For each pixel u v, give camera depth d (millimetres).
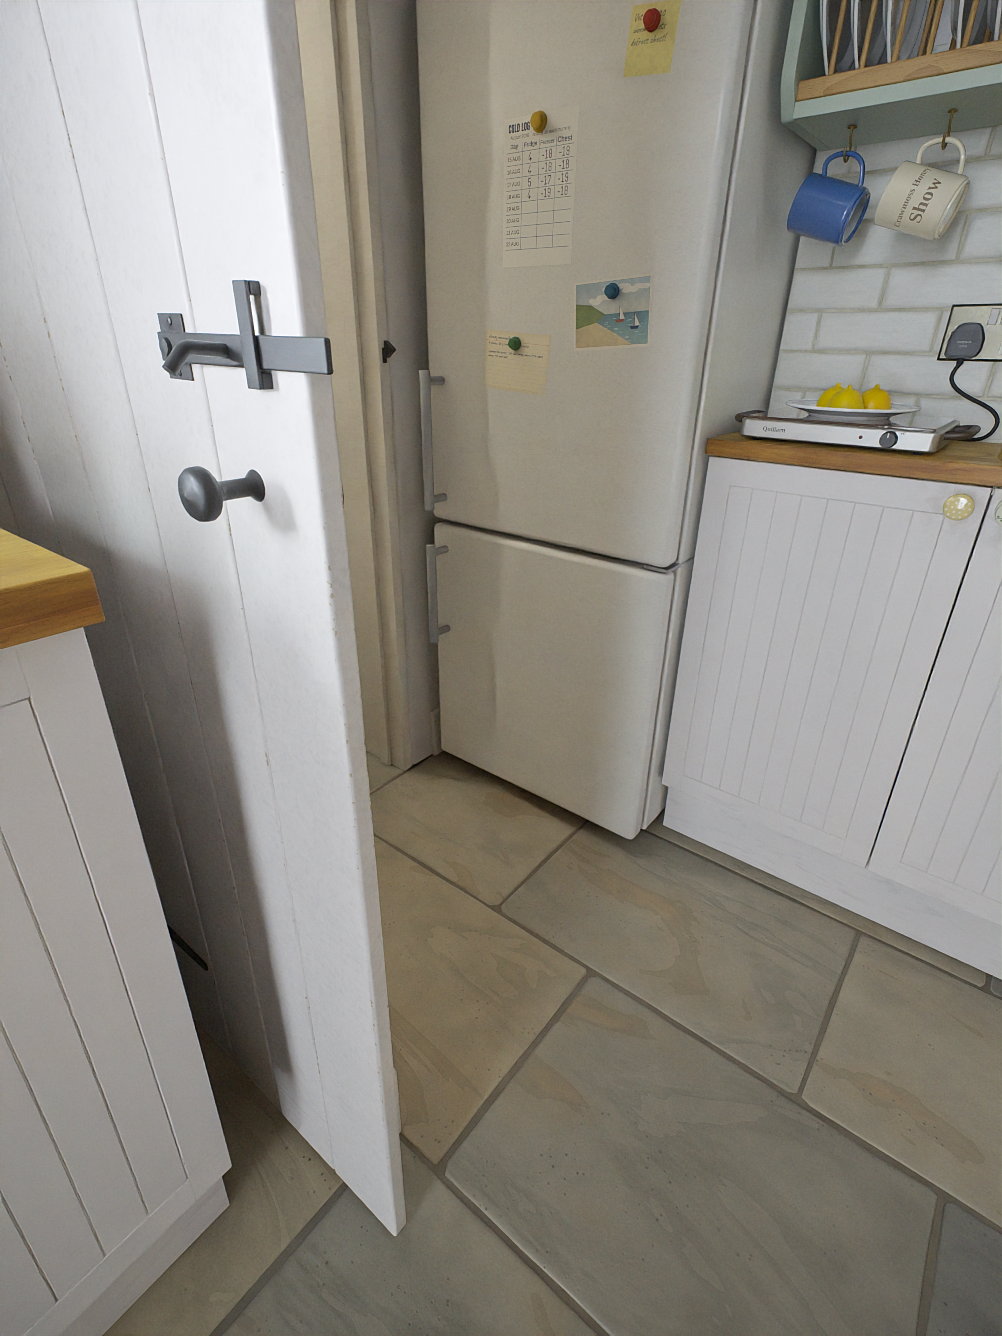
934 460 985
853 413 1070
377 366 1367
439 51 1156
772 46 981
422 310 1417
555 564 1369
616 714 1403
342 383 1446
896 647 1119
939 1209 926
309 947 725
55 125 492
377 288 1309
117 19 414
